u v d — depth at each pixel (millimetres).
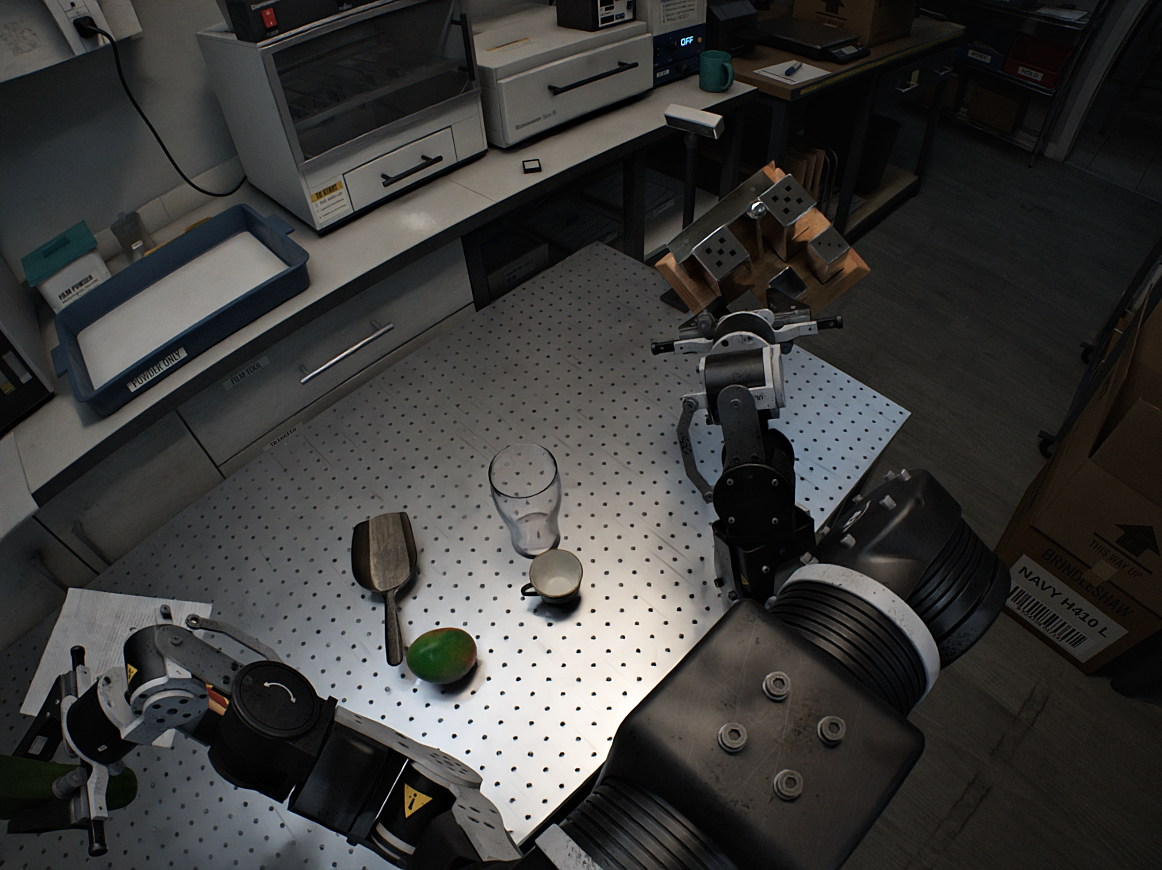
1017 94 3046
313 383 1139
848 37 1738
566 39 1266
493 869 272
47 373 926
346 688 736
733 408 457
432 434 985
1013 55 2876
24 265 1020
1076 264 2477
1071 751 1238
